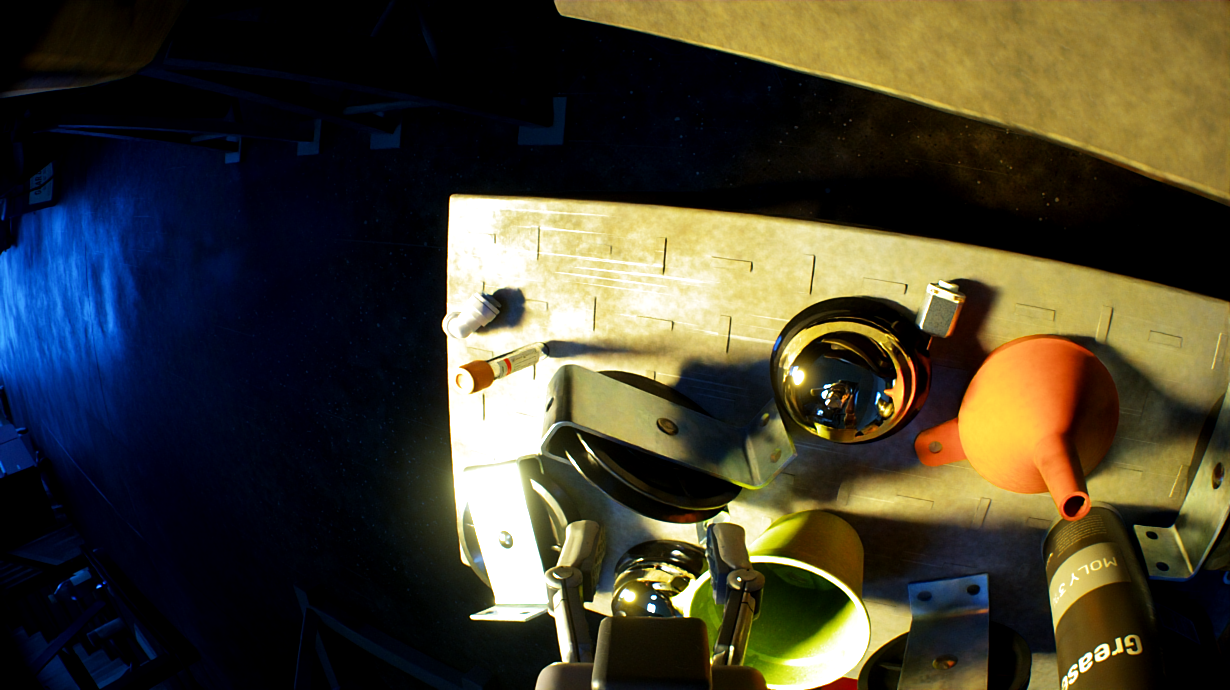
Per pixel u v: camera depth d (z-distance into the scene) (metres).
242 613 1.919
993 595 0.326
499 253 0.400
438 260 1.055
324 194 1.138
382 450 1.240
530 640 1.221
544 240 0.384
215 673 2.511
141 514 2.226
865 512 0.347
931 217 0.739
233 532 1.710
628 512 0.411
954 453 0.316
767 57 0.211
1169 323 0.252
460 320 0.394
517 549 0.404
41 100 0.610
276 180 1.195
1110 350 0.270
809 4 0.170
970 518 0.322
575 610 0.179
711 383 0.365
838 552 0.309
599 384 0.325
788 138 0.784
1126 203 0.623
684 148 0.842
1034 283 0.281
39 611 3.189
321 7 1.040
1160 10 0.073
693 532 0.395
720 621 0.325
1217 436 0.222
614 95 0.860
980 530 0.321
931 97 0.157
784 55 0.202
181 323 1.529
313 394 1.297
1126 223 0.629
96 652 3.411
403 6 0.960
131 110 0.805
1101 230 0.648
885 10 0.146
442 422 1.145
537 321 0.401
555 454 0.301
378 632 1.444
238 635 2.041
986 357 0.297
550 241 0.383
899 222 0.757
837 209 0.785
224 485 1.641
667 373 0.374
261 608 1.803
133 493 2.201
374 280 1.130
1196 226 0.582
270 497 1.515
